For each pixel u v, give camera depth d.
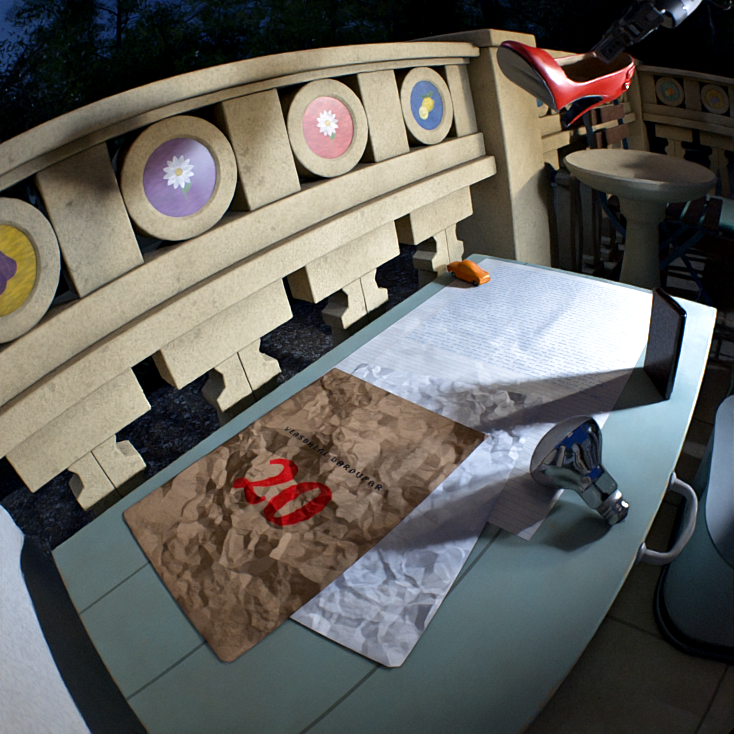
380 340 0.707
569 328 0.635
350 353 0.693
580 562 0.343
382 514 0.436
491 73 0.820
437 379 0.598
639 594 0.738
